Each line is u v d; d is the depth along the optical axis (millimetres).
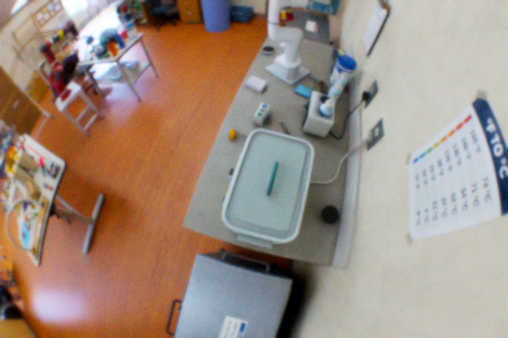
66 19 2840
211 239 1518
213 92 2130
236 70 2299
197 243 1496
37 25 1716
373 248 462
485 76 142
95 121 1954
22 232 621
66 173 1642
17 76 1903
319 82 936
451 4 168
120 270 1320
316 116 768
